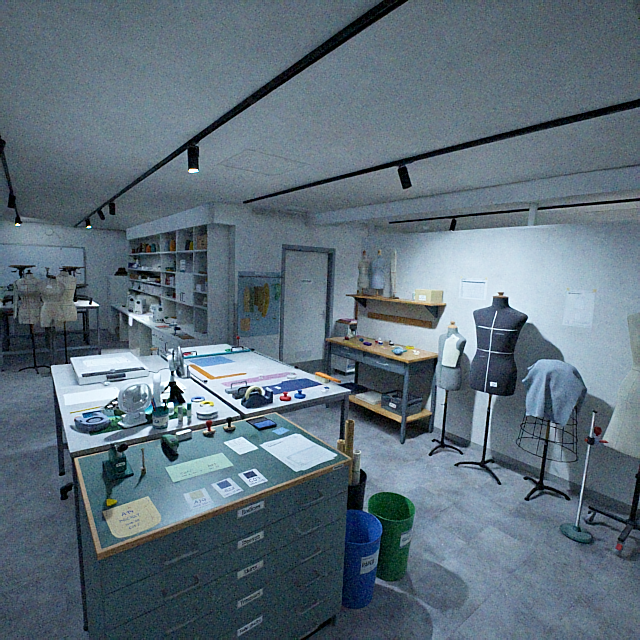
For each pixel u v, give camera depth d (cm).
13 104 199.5
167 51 146.1
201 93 181.7
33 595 191.3
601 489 293.1
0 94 187.5
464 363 383.0
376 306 475.9
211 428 195.2
